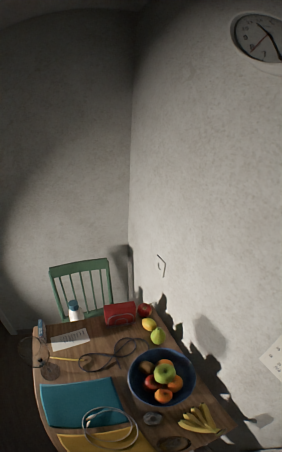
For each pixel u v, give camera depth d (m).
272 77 0.200
